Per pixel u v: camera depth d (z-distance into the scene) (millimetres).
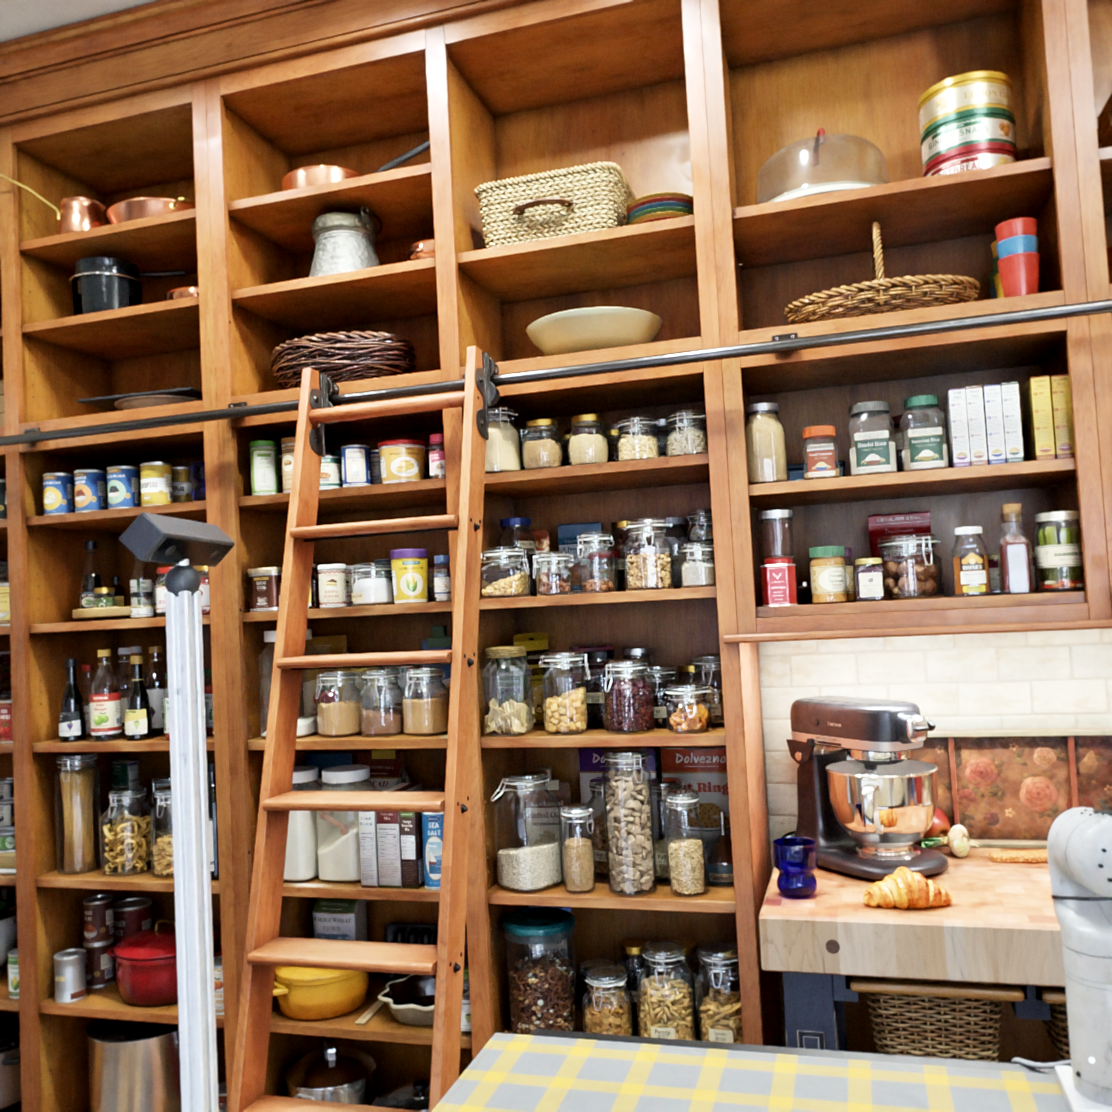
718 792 2352
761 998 2044
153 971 2501
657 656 2478
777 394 2414
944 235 2281
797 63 2425
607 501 2528
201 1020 774
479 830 2214
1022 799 2221
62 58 2579
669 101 2514
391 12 2321
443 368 2274
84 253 2712
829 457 2055
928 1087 1267
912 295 2021
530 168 2616
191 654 790
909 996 1967
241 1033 1829
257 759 2483
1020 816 2221
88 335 2710
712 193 2107
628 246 2247
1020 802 2222
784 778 2386
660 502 2488
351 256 2435
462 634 1920
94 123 2580
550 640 2560
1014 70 2282
